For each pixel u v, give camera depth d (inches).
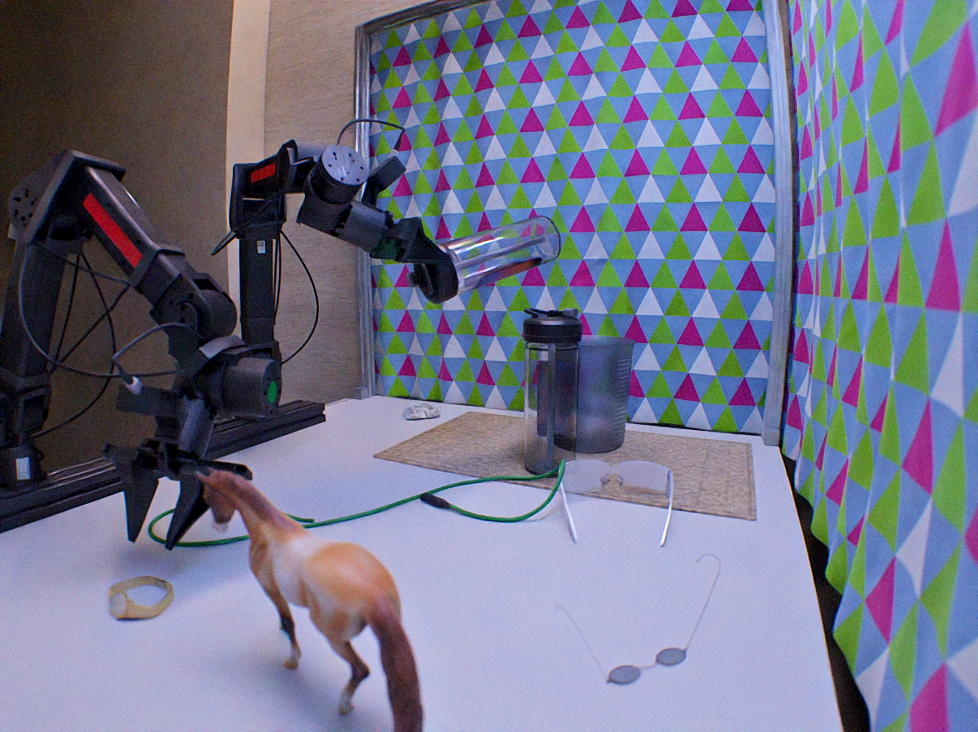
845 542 15.93
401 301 49.06
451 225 44.85
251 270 32.87
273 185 27.54
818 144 23.06
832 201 21.44
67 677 11.67
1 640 12.75
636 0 33.94
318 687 12.93
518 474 29.40
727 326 35.91
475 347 46.13
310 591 10.76
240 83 51.76
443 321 46.82
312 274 56.80
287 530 12.64
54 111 67.90
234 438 33.23
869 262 15.20
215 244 54.61
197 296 18.70
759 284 34.58
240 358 20.01
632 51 35.18
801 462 25.11
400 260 24.81
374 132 47.19
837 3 16.33
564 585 18.35
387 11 47.33
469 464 31.15
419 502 26.03
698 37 32.73
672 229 37.00
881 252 14.20
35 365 20.24
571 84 37.77
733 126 32.95
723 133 33.46
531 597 17.65
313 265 56.53
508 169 41.45
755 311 35.05
